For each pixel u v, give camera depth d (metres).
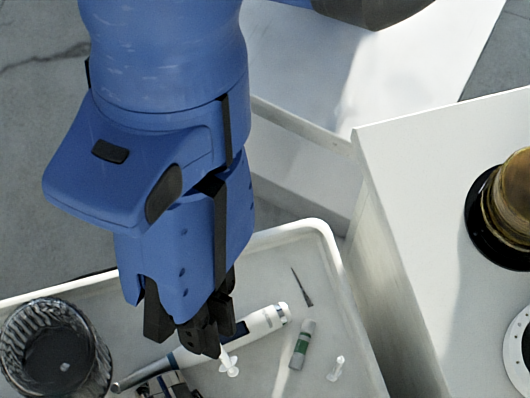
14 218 1.696
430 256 0.954
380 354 1.201
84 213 0.451
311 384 0.940
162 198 0.467
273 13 1.228
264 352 0.940
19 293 1.644
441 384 0.922
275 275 0.975
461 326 0.934
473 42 1.290
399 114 1.218
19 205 1.709
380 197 0.965
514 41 2.157
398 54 1.252
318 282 0.985
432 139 1.006
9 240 1.677
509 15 2.182
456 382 0.909
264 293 0.964
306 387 0.937
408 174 0.983
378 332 1.176
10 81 1.800
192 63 0.454
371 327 1.208
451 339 0.926
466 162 1.006
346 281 0.976
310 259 0.992
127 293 0.555
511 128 1.036
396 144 0.993
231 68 0.478
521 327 0.921
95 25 0.431
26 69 1.820
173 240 0.517
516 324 0.921
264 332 0.928
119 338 0.903
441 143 1.007
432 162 0.996
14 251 1.672
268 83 1.187
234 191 0.568
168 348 0.914
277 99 1.181
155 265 0.527
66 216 1.729
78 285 0.895
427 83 1.246
